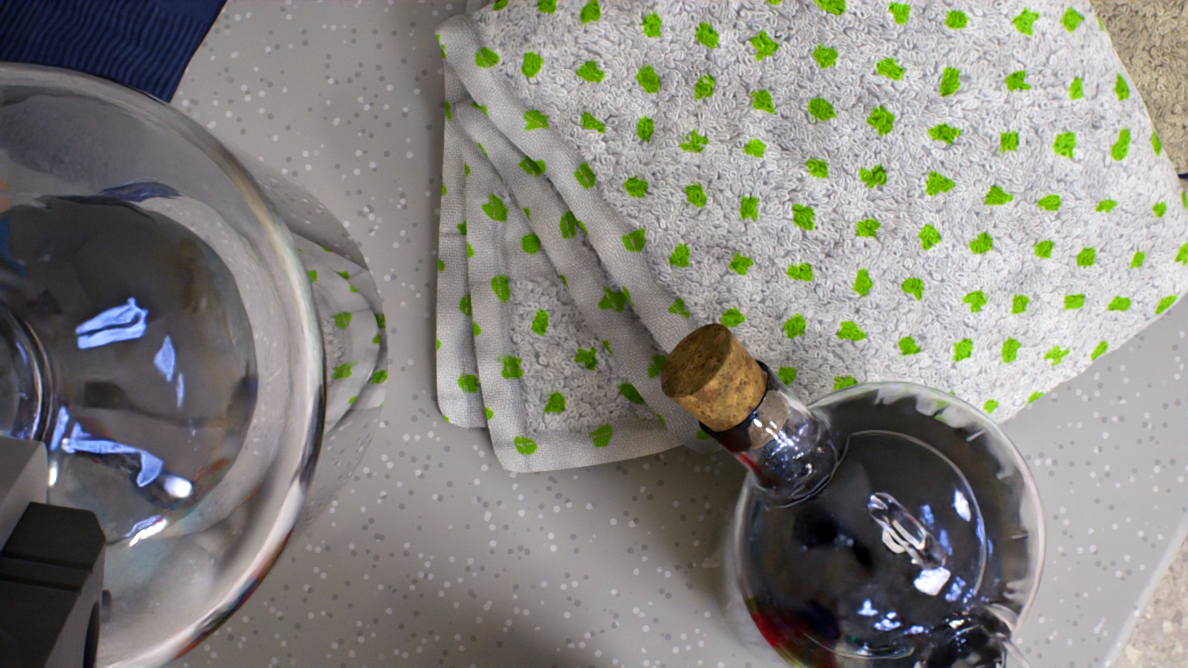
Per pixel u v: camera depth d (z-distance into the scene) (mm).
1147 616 1540
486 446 650
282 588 646
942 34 578
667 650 644
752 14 586
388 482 649
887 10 577
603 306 626
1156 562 647
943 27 577
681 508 648
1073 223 601
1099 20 595
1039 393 631
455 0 664
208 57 662
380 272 655
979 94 583
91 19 659
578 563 647
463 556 647
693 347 486
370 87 661
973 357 615
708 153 606
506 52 612
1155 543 648
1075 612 645
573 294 628
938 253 603
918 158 591
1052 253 606
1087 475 650
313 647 644
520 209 638
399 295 655
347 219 657
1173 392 652
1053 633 645
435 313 654
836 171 597
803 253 606
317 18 663
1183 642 1538
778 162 601
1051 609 646
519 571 646
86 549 181
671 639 645
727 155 605
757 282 610
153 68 657
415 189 658
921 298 608
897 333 609
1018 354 619
